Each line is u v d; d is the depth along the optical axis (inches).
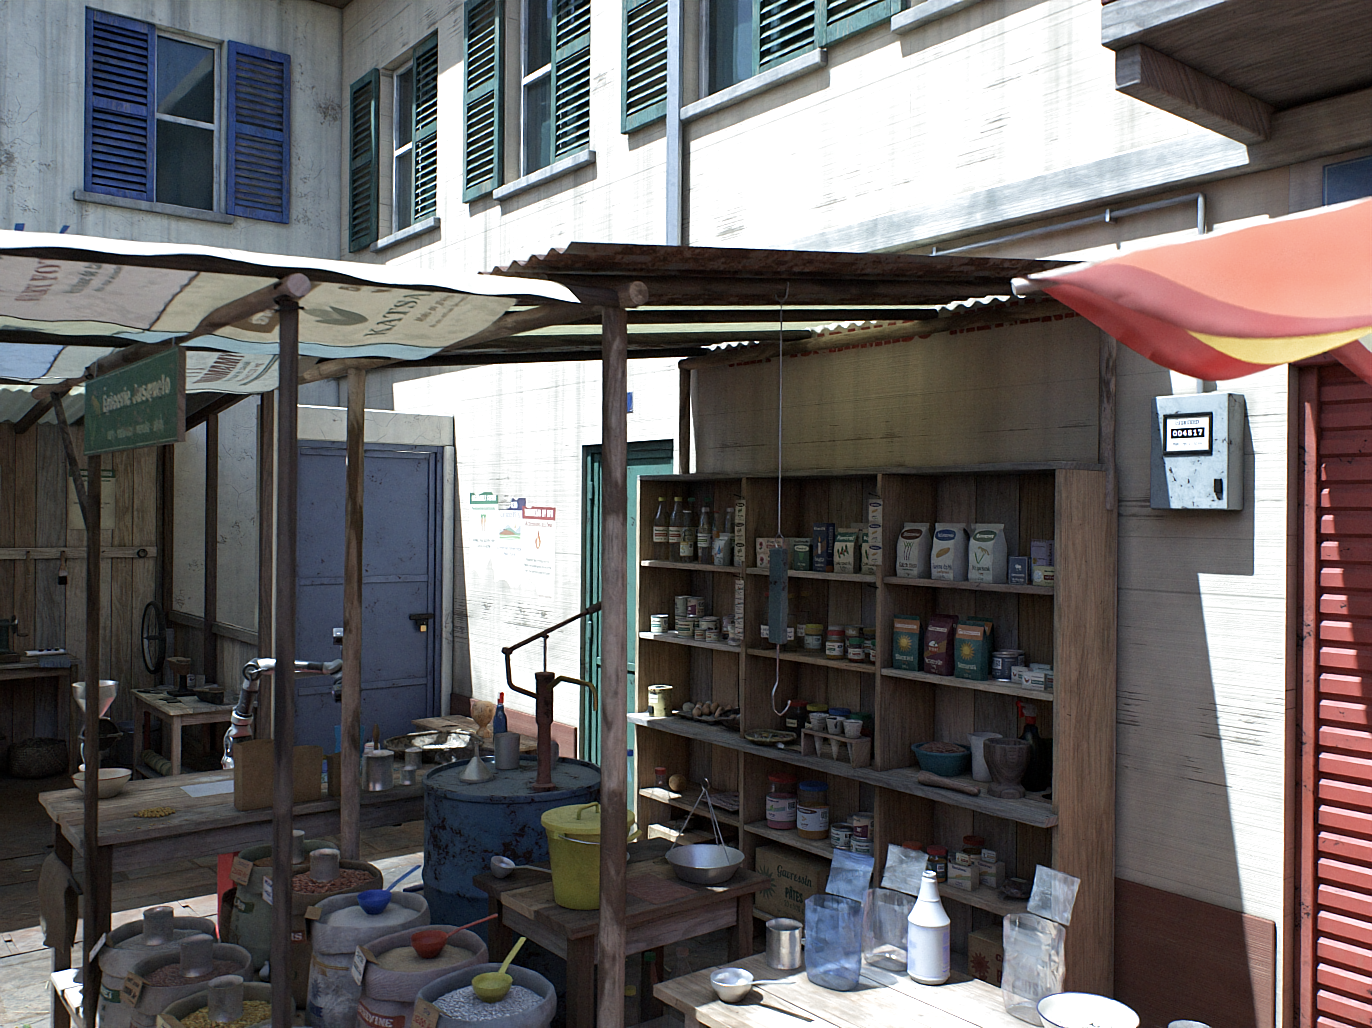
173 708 244.27
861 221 176.01
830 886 170.72
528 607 257.96
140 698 261.20
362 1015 101.64
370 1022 100.23
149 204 310.94
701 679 207.75
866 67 179.13
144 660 295.36
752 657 181.88
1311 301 41.28
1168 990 138.66
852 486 179.03
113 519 305.64
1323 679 128.94
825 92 186.10
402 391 310.66
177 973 113.95
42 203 296.87
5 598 290.45
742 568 181.36
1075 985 138.79
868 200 178.58
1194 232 137.48
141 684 310.23
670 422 217.61
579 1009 110.67
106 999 119.05
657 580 205.54
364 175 331.92
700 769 207.77
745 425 200.79
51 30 297.96
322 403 342.68
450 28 290.16
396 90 324.55
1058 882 136.53
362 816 147.22
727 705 202.04
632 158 227.96
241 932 127.44
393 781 153.74
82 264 77.13
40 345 117.44
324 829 144.15
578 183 243.25
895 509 160.47
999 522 157.51
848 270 117.87
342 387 343.53
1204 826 135.95
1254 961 130.66
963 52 164.49
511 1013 93.67
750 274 113.78
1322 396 129.26
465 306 96.98
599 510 240.31
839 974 93.68
